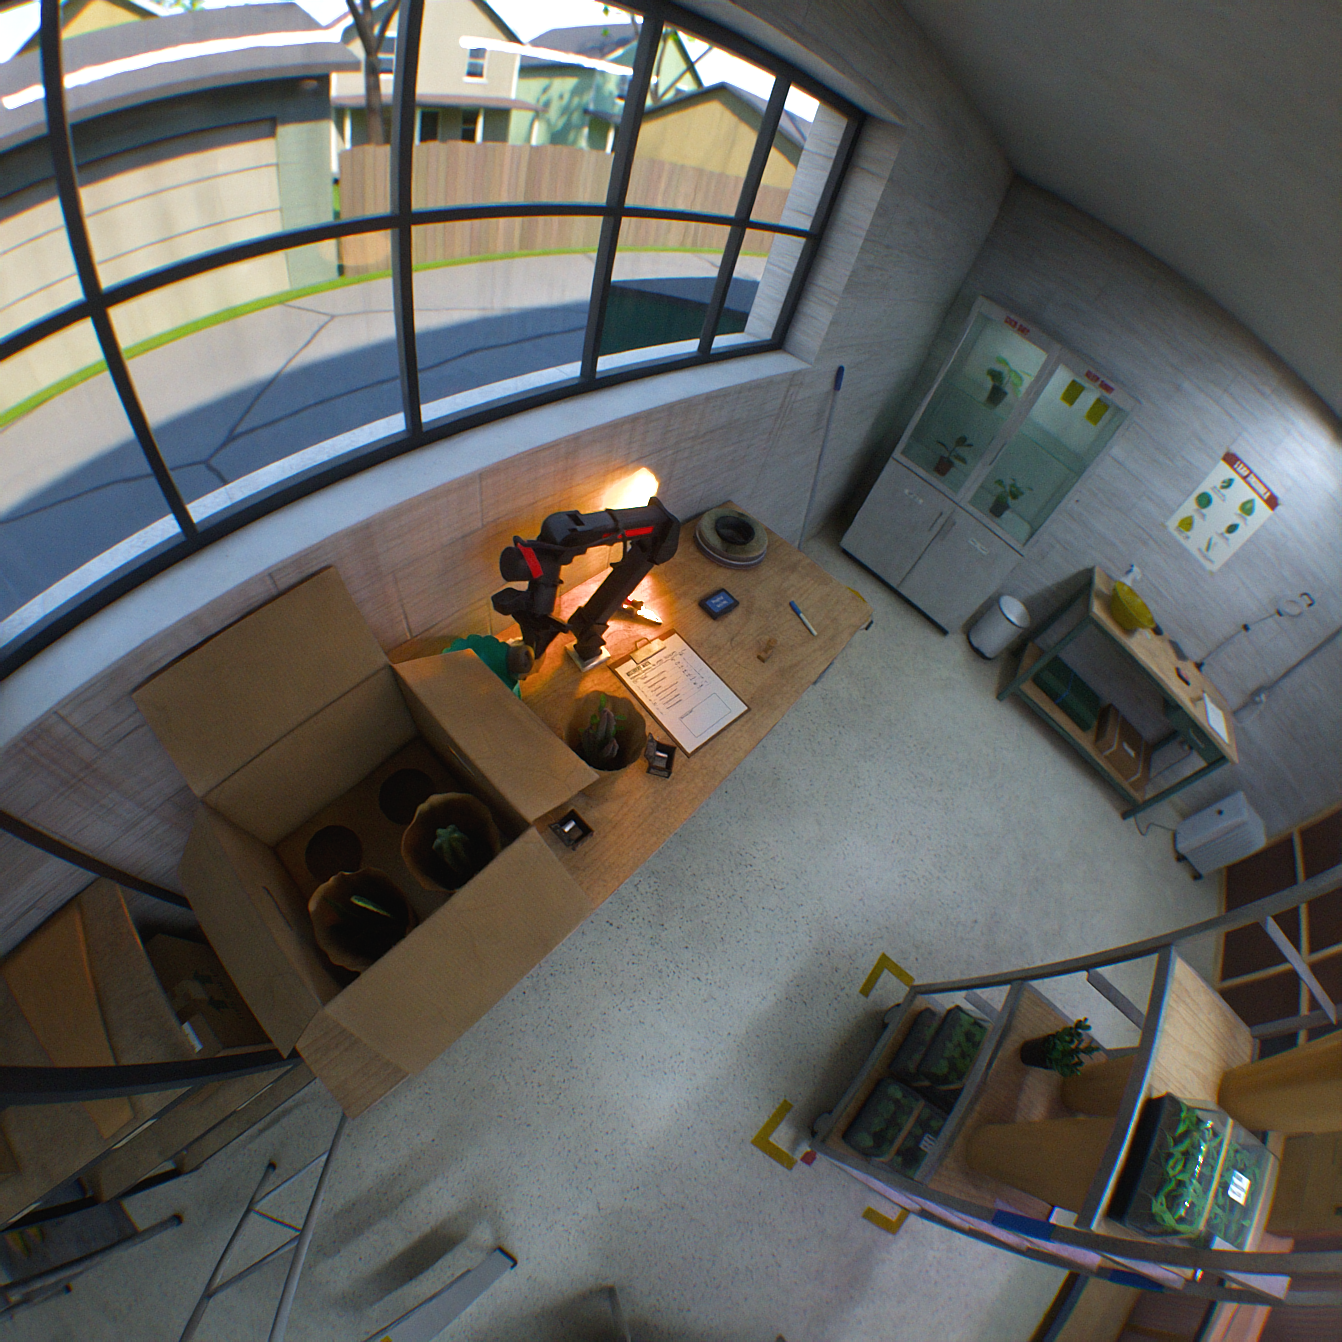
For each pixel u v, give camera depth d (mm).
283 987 476
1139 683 2499
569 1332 717
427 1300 512
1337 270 353
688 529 1656
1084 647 2697
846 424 2265
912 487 2599
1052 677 2574
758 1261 966
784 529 2654
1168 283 1422
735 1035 1485
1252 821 1874
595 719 851
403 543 829
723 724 1236
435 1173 997
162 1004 498
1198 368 1525
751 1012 1544
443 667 842
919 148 1019
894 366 2223
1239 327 1266
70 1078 216
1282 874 1801
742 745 1217
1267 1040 1192
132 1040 434
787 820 2038
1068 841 2245
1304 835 1751
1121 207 1121
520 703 885
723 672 1337
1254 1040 551
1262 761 1968
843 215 1196
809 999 1602
